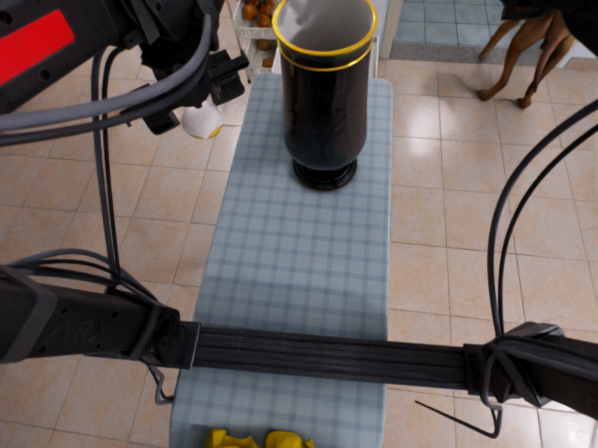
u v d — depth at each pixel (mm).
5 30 158
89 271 1476
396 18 1692
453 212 1513
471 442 1151
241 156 649
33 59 174
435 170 1609
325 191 605
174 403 477
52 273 291
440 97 1796
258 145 658
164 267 1468
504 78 1589
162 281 1442
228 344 487
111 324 300
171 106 387
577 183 1546
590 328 1285
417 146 1671
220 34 2090
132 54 2051
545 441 1142
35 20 169
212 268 557
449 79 1847
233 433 458
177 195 1617
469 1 2114
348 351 476
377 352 473
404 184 1585
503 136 1673
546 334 330
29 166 1732
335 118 428
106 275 1464
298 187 615
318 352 477
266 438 443
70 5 183
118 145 1761
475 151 1644
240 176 630
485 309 1332
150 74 1971
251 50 1853
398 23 2057
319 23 421
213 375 489
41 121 131
